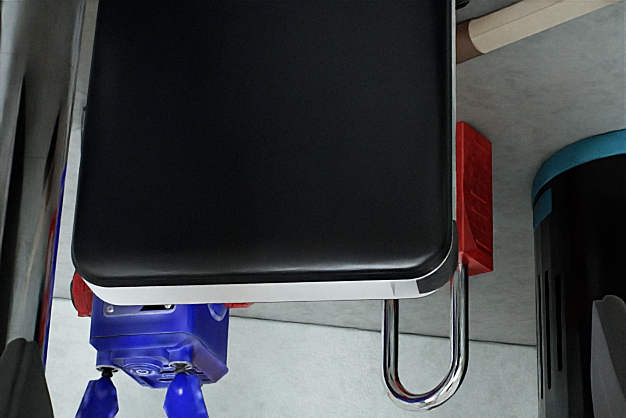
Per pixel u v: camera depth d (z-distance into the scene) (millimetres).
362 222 252
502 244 561
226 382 625
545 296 473
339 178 255
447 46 265
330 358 641
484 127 472
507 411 653
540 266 481
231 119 262
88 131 266
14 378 149
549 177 482
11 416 144
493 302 620
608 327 151
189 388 412
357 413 635
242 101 263
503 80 443
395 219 251
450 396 446
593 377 160
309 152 258
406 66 262
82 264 256
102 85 268
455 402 649
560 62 432
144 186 259
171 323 415
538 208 489
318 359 640
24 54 330
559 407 452
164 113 264
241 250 252
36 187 322
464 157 462
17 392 147
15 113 325
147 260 254
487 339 664
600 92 449
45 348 319
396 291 258
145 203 258
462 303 453
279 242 252
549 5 387
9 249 313
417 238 249
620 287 448
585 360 447
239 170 258
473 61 433
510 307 625
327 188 255
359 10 268
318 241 251
